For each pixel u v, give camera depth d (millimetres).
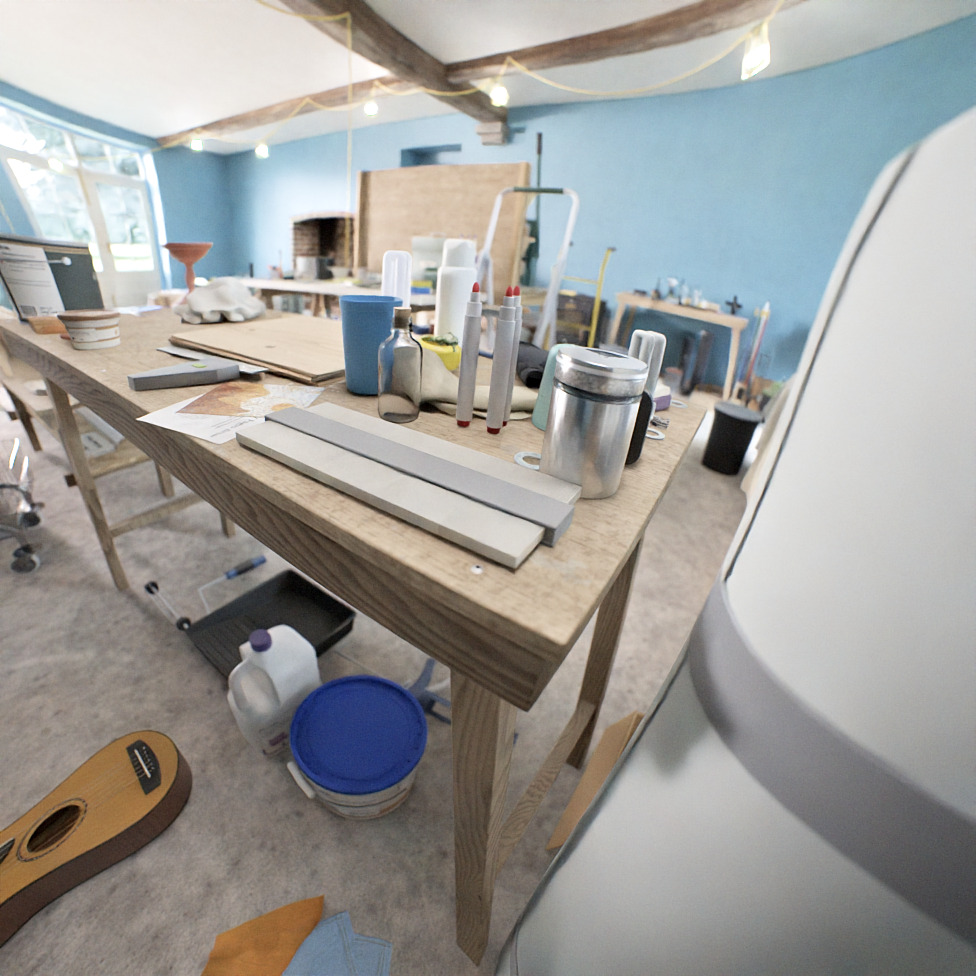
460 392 400
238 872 661
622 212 4104
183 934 596
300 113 4579
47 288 753
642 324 4440
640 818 231
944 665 106
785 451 163
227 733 886
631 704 1057
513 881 689
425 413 439
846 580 125
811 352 150
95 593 1189
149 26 3337
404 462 307
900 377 109
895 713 116
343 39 2780
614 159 3934
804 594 140
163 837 692
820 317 148
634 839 235
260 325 756
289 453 312
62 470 1810
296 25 3023
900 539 110
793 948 165
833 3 2475
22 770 764
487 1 2567
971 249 98
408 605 265
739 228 3567
